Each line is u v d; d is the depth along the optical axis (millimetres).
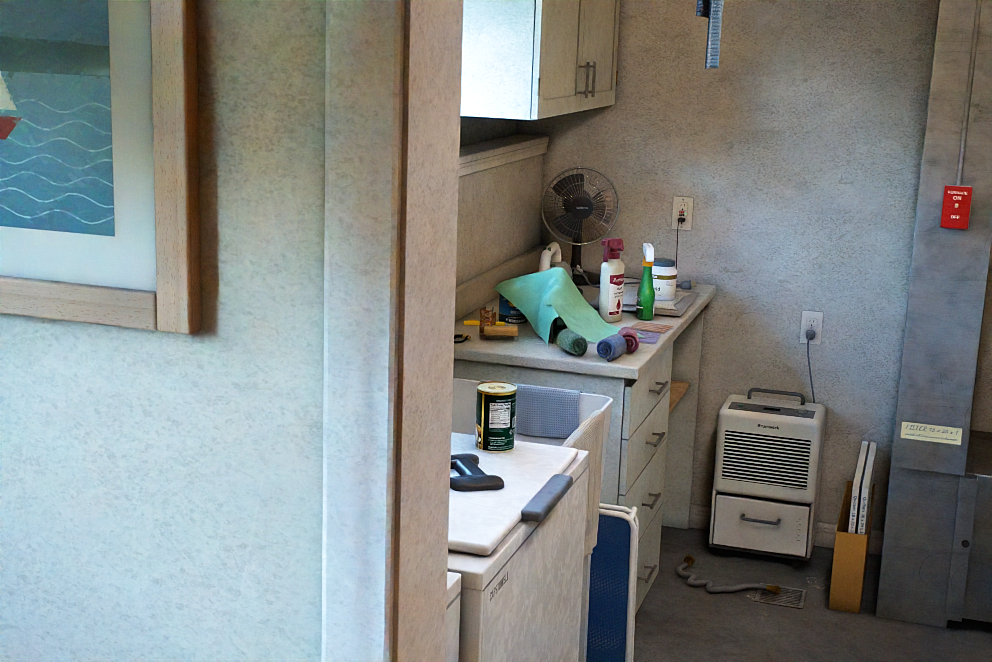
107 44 1097
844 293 4614
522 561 2363
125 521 1200
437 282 1142
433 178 1108
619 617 3526
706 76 4612
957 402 3995
